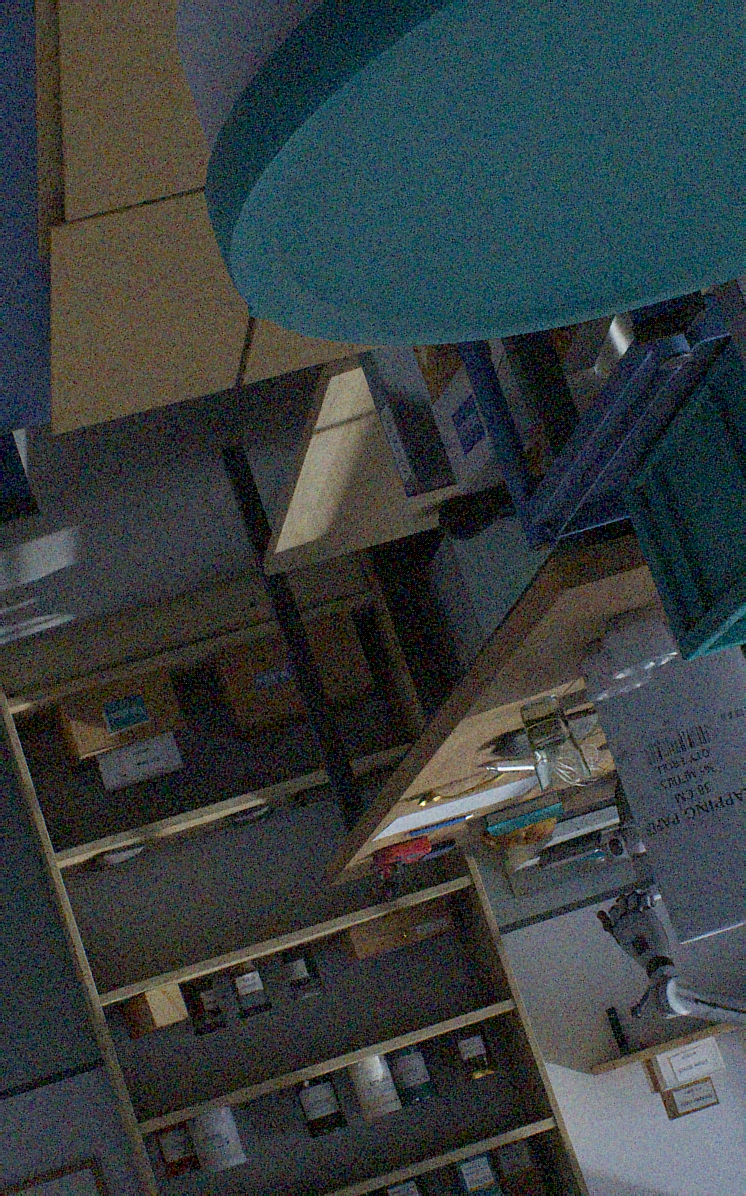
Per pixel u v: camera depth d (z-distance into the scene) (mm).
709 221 782
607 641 2941
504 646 3003
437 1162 5912
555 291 799
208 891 6333
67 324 1229
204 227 1162
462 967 6368
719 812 3099
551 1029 6376
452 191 679
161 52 991
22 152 1072
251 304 704
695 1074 6194
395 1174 5892
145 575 5888
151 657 6128
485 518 4882
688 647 2069
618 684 3036
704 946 6482
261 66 614
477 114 632
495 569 6038
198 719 6440
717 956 6480
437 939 6378
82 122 1023
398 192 667
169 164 1084
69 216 1099
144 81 1008
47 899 6292
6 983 6227
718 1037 6427
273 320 723
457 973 6363
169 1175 5983
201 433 4922
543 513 2101
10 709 6060
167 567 5883
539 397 2792
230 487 5382
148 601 6154
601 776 4651
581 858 6277
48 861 5969
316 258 695
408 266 728
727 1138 6365
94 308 1219
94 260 1158
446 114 625
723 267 828
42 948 6260
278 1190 6170
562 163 687
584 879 6485
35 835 6251
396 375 3701
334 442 4210
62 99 1000
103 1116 6177
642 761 3147
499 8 574
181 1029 6238
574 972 6421
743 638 2094
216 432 4949
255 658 6214
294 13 597
